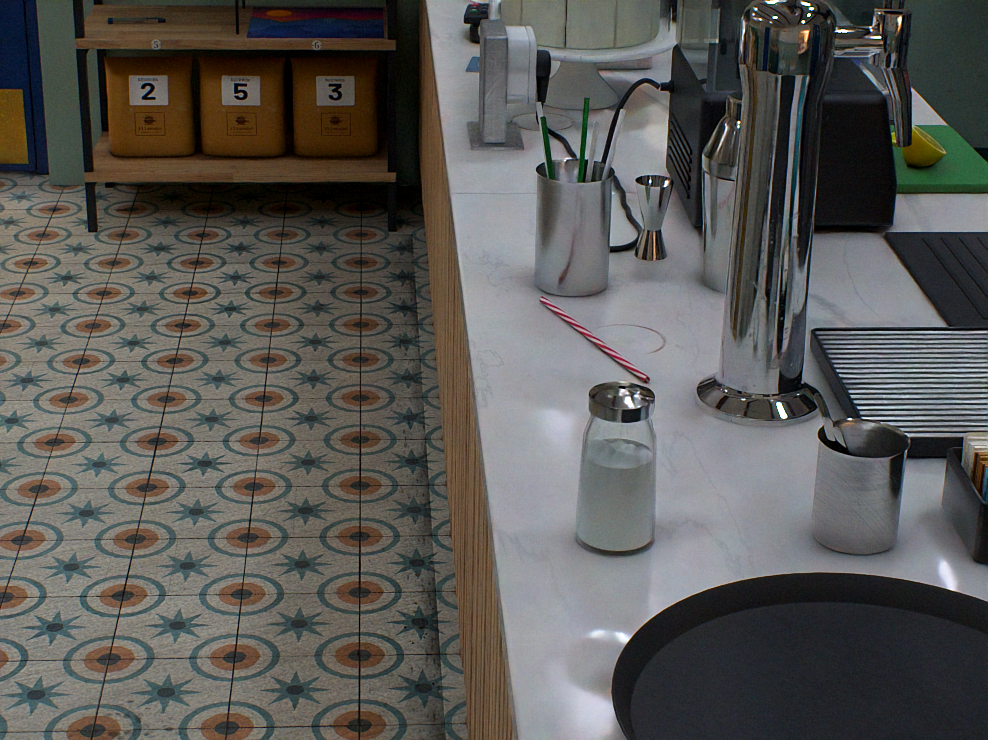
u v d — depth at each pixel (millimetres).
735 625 1486
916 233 2301
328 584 3365
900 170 2507
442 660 3150
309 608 3290
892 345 1952
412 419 3981
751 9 1711
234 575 3386
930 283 2152
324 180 4937
